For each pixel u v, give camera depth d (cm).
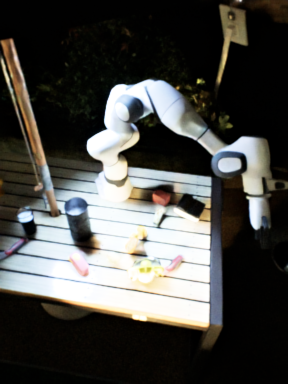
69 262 135.4
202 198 164.8
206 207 160.2
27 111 113.3
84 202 136.5
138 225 151.6
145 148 211.9
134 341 184.1
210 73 450.6
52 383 169.4
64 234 145.8
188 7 626.9
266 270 220.4
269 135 341.1
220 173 99.8
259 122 359.5
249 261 225.3
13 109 243.4
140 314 122.0
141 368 174.2
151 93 103.3
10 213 154.1
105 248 140.8
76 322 191.2
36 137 121.7
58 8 8.4
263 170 96.3
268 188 96.8
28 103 111.9
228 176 99.7
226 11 251.2
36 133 120.8
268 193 101.2
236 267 221.4
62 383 168.0
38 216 153.2
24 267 132.9
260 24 612.7
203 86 421.0
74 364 174.9
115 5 9.0
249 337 187.6
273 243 237.3
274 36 565.6
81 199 136.1
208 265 136.1
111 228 148.9
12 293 127.2
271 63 480.2
